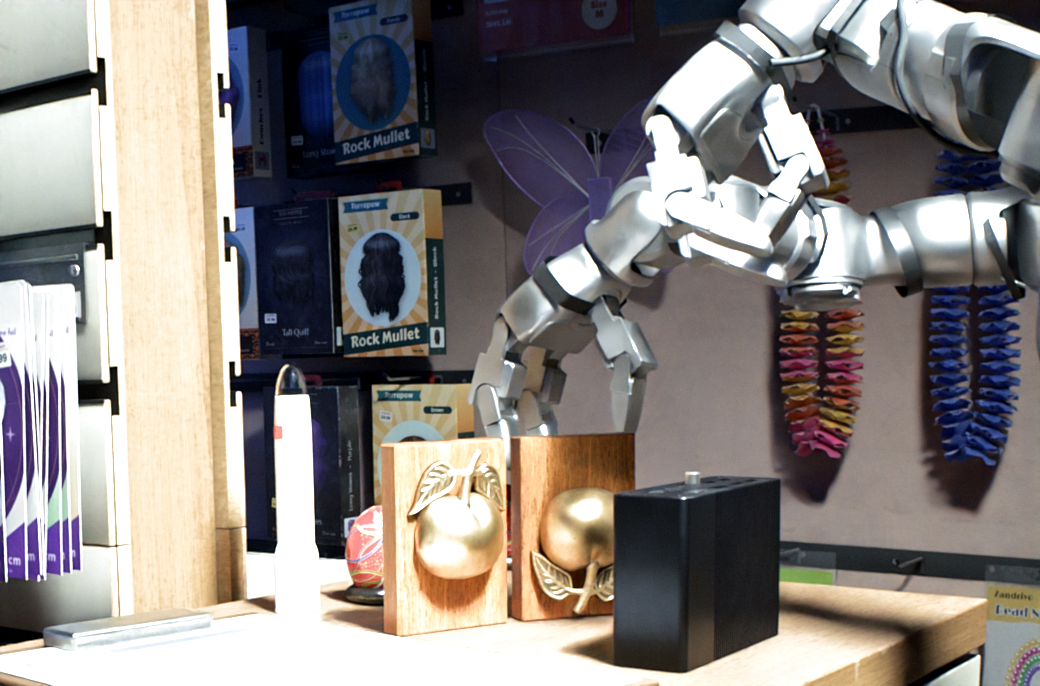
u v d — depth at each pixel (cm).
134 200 105.9
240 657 87.5
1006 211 105.5
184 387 110.3
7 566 103.9
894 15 74.9
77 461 104.7
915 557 208.0
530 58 243.0
